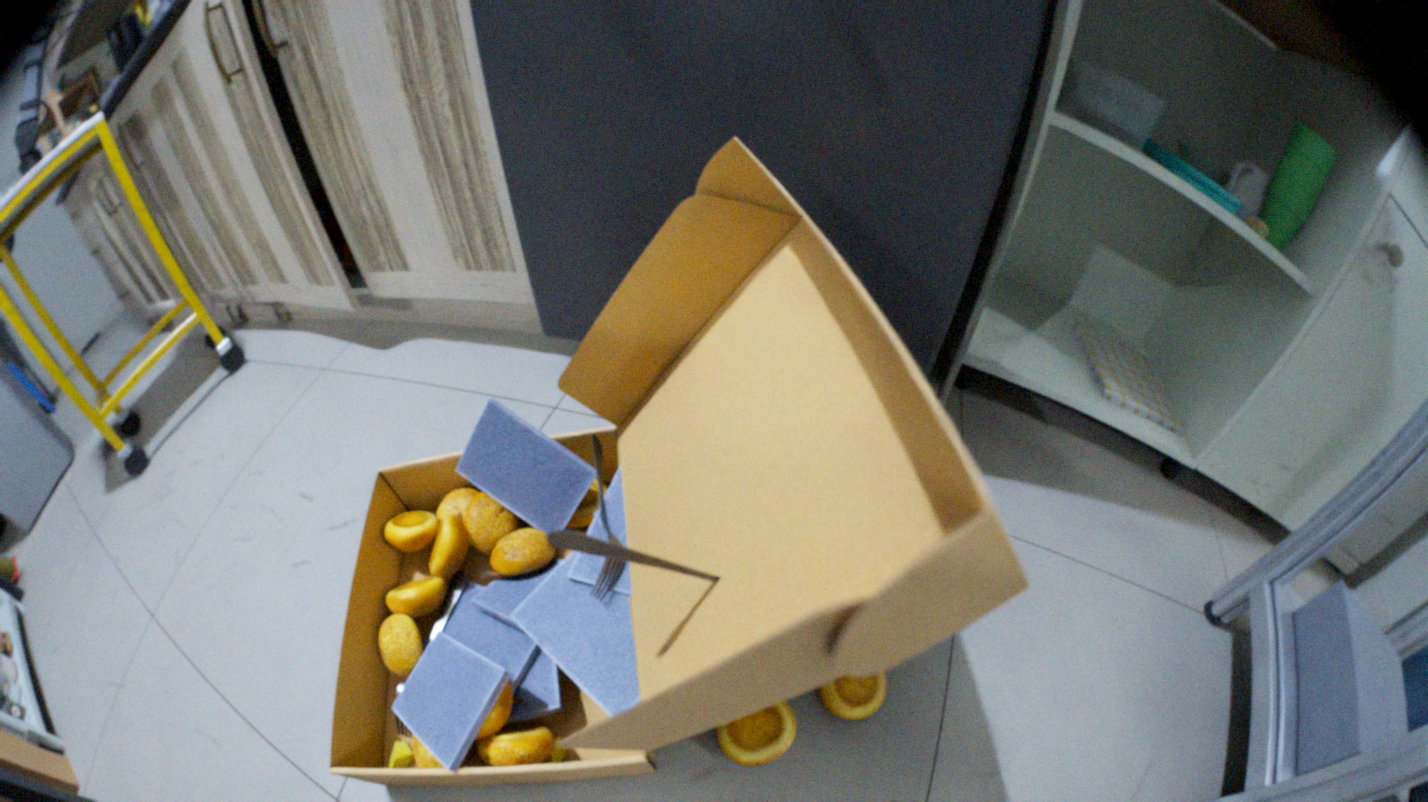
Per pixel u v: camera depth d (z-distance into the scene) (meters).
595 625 0.435
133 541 0.616
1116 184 0.517
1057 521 0.596
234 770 0.430
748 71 0.299
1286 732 0.276
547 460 0.523
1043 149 0.544
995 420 0.692
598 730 0.275
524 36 0.296
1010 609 0.533
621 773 0.435
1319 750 0.224
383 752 0.458
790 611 0.287
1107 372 0.621
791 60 0.280
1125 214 0.551
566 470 0.526
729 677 0.211
